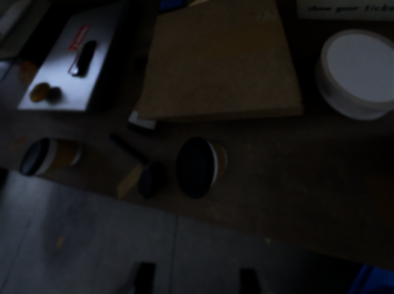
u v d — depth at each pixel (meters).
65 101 0.474
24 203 1.389
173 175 0.347
